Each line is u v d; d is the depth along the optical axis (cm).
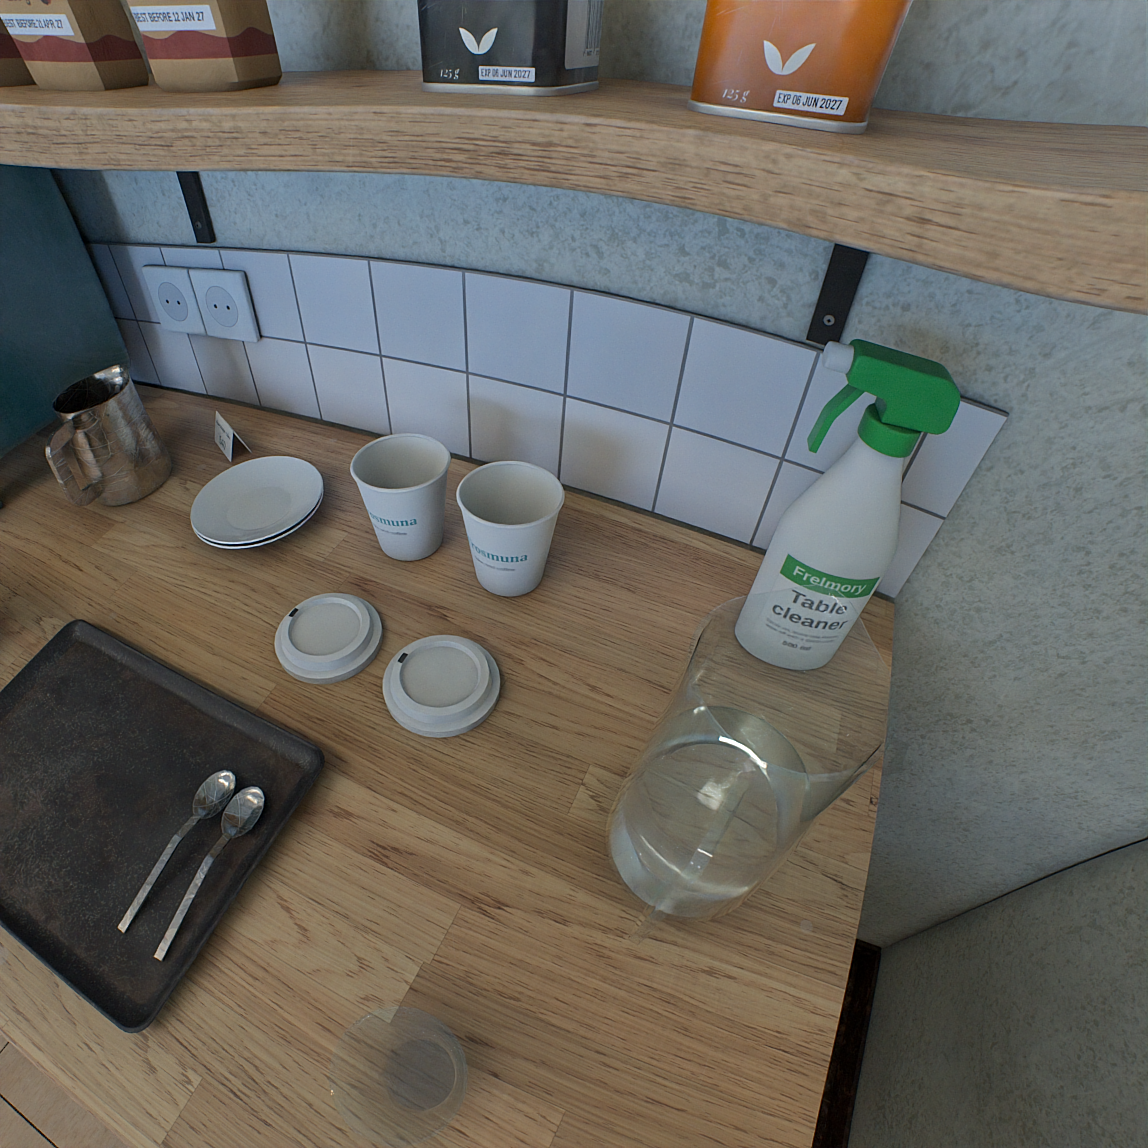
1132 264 15.8
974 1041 71.1
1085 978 58.9
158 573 54.5
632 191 21.1
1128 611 42.3
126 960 33.3
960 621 51.5
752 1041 31.4
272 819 39.7
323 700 46.1
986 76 26.5
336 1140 28.3
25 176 48.9
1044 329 32.6
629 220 40.3
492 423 59.8
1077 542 40.7
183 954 33.8
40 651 46.9
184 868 37.3
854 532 36.7
